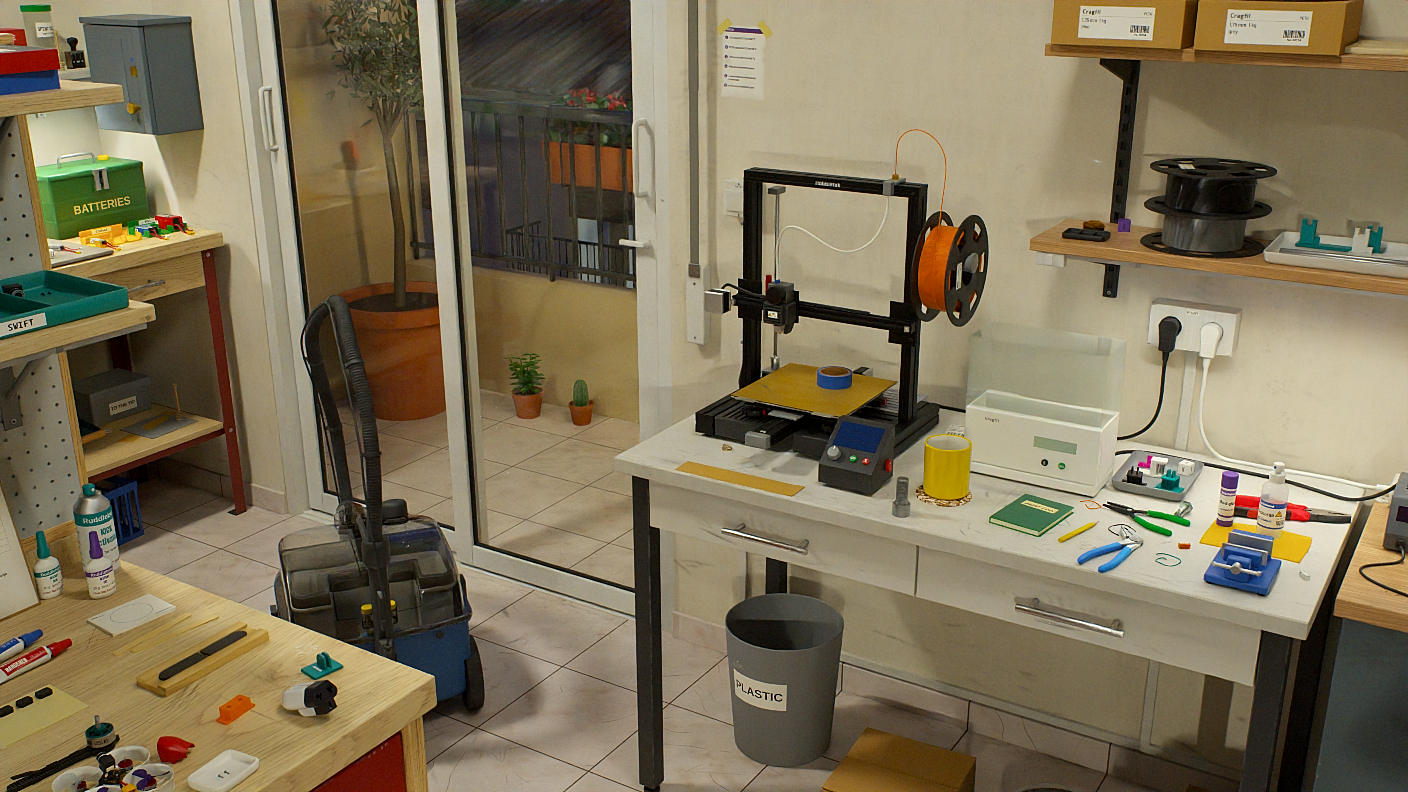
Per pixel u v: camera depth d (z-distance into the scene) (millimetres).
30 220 1691
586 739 2934
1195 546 2127
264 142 3671
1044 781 2780
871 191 2429
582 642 3332
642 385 3203
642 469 2472
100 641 1623
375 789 1536
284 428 3970
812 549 2346
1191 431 2514
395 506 3135
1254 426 2449
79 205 3746
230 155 3747
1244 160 2329
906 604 2966
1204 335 2385
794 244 2858
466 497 3643
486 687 3137
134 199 3888
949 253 2310
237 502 4058
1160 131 2391
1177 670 2666
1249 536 2037
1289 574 2033
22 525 1754
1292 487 2346
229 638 1606
